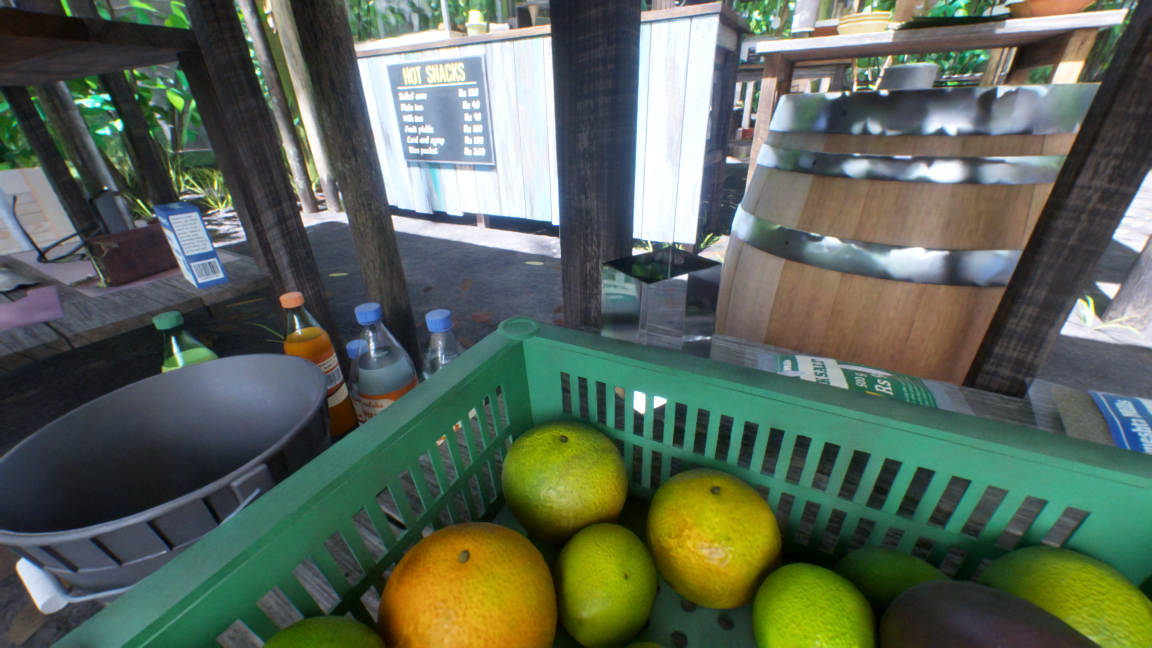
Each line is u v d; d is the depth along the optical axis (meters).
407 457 0.210
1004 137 0.392
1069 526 0.261
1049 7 1.091
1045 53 1.211
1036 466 0.183
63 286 0.861
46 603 0.378
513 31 1.742
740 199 2.803
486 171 2.101
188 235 0.794
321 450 0.511
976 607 0.137
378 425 0.209
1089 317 1.189
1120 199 0.304
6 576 0.594
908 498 0.283
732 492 0.210
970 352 0.450
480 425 0.258
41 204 1.368
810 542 0.237
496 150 2.022
